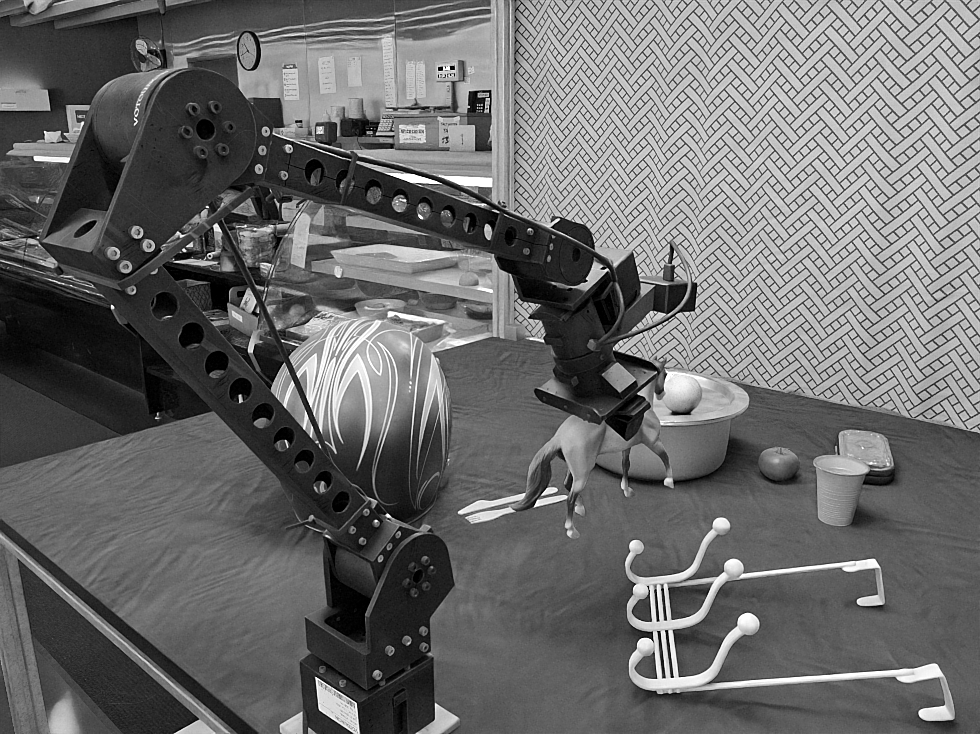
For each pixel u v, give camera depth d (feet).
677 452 4.069
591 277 2.765
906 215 4.937
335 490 2.143
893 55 4.762
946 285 4.845
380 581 2.229
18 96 26.197
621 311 2.714
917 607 3.096
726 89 5.466
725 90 5.470
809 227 5.310
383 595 2.231
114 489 4.153
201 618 3.055
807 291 5.411
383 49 20.867
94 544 3.604
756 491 4.085
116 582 3.301
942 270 4.829
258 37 24.300
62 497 4.066
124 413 13.997
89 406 14.361
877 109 4.884
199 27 26.290
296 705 2.591
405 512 3.674
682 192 5.847
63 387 15.428
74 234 1.629
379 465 3.456
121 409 14.198
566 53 6.249
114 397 14.835
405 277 9.591
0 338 19.079
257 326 10.488
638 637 2.925
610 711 2.556
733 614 3.059
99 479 4.272
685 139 5.747
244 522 3.797
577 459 2.888
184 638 2.936
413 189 2.147
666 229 5.961
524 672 2.741
